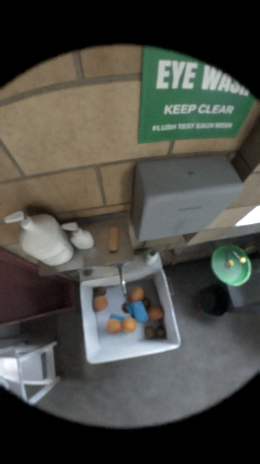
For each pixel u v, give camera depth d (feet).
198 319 5.685
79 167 1.470
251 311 4.380
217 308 5.622
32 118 0.983
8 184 1.461
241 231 3.054
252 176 1.460
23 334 5.382
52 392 4.808
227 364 5.038
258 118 1.159
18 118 0.957
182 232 2.153
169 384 4.901
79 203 1.944
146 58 0.758
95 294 4.392
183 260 6.231
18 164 1.304
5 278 3.055
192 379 4.926
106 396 4.793
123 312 4.204
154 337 3.948
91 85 0.879
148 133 1.236
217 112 1.117
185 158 1.514
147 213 1.534
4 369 3.025
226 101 1.032
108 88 0.909
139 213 1.691
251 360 5.002
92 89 0.899
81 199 1.881
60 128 1.093
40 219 1.601
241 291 5.417
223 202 1.570
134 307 4.059
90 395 4.803
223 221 2.412
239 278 3.715
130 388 4.889
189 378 4.945
